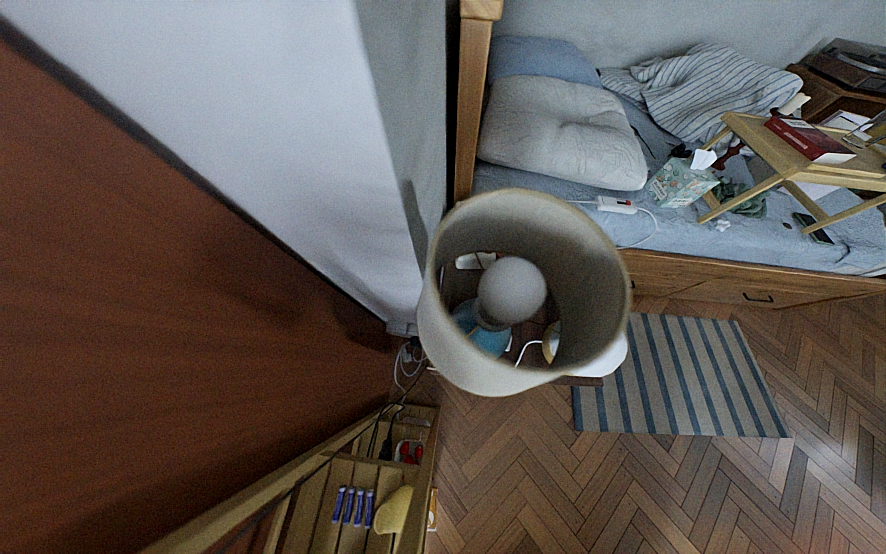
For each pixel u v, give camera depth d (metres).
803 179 0.437
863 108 1.033
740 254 0.697
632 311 1.055
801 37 1.003
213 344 0.183
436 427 0.531
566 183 0.706
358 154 0.136
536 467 0.746
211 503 0.184
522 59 0.903
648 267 0.794
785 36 1.012
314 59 0.089
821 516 0.665
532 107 0.668
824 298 0.879
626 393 0.868
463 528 0.657
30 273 0.090
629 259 0.758
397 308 0.521
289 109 0.110
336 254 0.279
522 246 0.272
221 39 0.083
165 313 0.147
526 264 0.171
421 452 0.483
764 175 0.751
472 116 0.372
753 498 0.694
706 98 0.822
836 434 0.791
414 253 0.254
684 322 1.028
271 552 0.226
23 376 0.090
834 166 0.448
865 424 0.809
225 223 0.186
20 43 0.085
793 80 0.673
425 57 0.187
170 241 0.146
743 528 0.654
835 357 0.954
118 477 0.124
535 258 0.278
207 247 0.173
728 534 0.647
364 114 0.111
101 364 0.116
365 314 0.553
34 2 0.073
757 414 0.827
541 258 0.266
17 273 0.087
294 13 0.075
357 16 0.077
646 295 1.061
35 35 0.082
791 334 1.011
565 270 0.232
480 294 0.184
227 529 0.165
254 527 0.233
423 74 0.189
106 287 0.116
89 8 0.074
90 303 0.110
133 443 0.131
